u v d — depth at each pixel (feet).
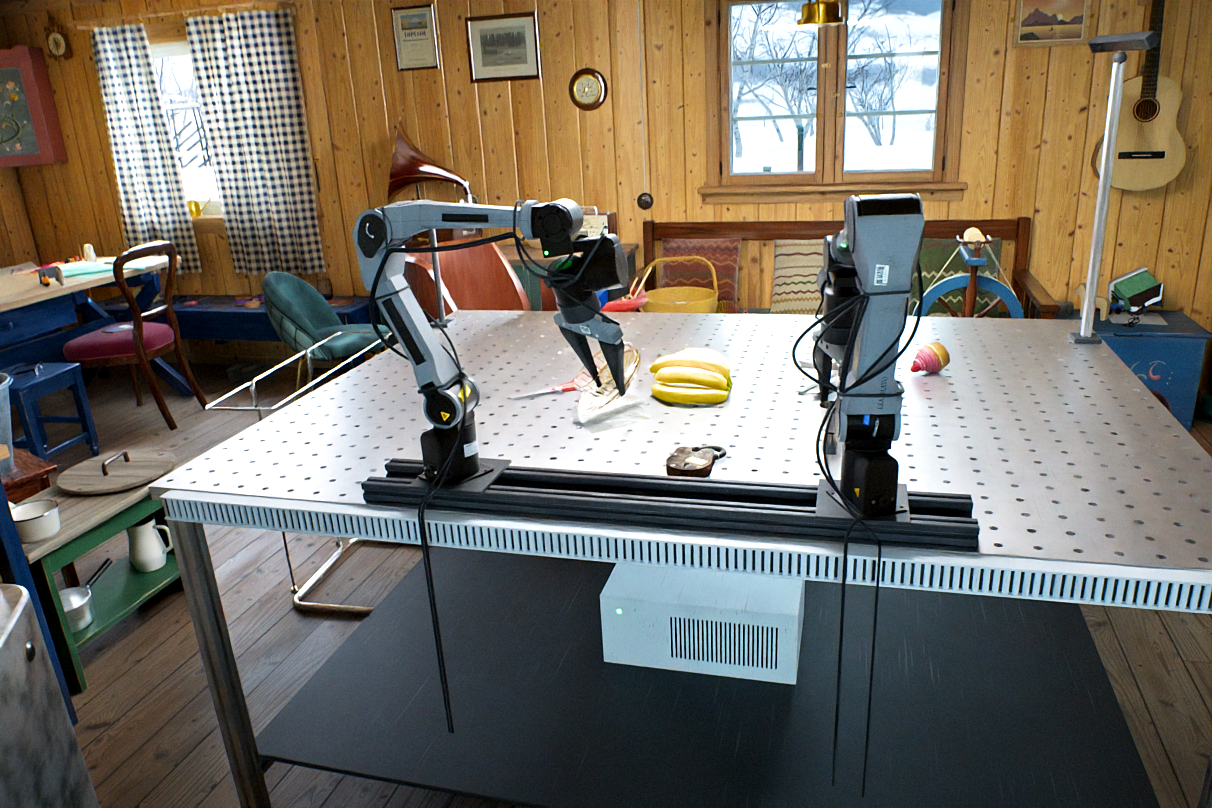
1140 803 4.976
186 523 5.054
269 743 5.873
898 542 3.926
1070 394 5.618
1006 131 12.639
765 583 6.408
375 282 4.226
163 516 9.031
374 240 4.151
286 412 6.085
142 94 15.850
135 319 13.700
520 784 5.415
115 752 6.953
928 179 13.154
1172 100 11.558
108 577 8.773
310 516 4.614
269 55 14.951
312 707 6.216
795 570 3.959
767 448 5.034
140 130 16.184
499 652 6.745
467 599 7.494
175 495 4.849
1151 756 6.331
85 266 14.814
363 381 6.681
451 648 6.825
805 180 13.649
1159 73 11.859
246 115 15.437
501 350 7.311
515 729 5.900
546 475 4.593
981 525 4.032
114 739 7.103
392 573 9.492
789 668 6.157
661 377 5.882
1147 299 12.280
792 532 4.050
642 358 6.878
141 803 6.410
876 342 3.612
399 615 7.306
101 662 8.146
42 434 13.362
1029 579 3.682
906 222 3.390
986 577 3.730
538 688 6.305
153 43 15.926
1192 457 4.606
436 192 15.403
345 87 15.198
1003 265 13.268
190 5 15.468
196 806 6.364
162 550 8.882
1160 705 6.843
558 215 3.919
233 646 8.310
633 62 13.744
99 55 15.855
